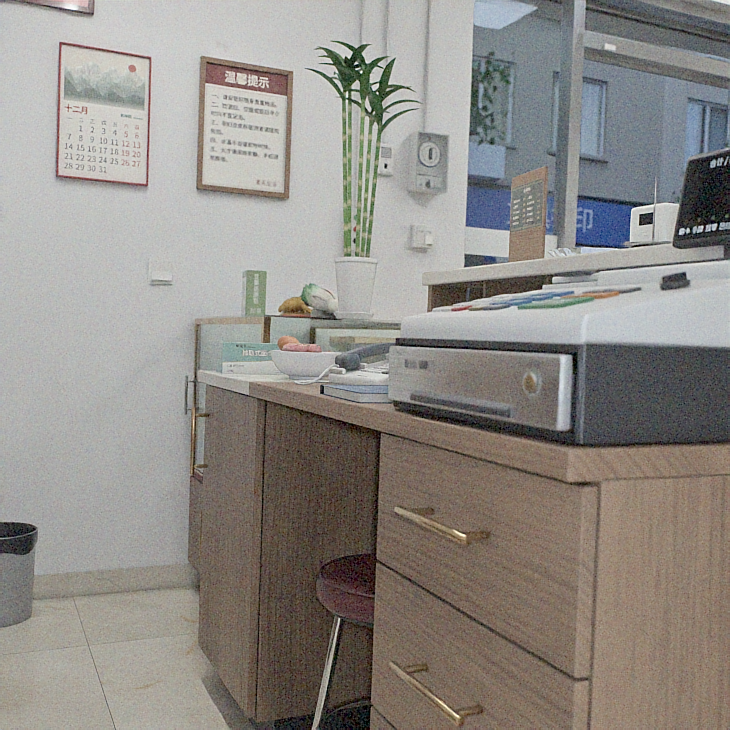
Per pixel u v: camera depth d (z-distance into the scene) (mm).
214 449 2054
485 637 940
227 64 2929
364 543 1855
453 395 997
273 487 1763
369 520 1858
